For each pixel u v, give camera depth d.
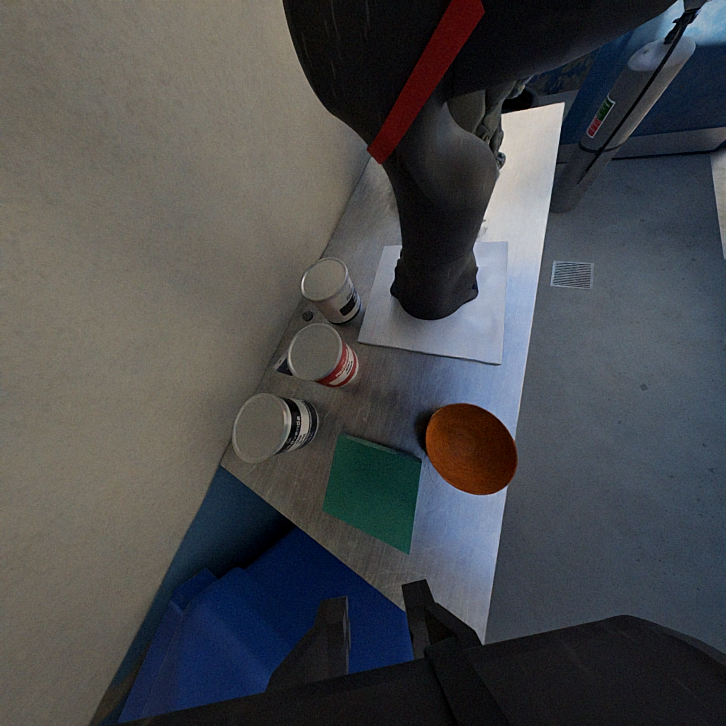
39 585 0.243
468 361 0.347
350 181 0.614
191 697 0.279
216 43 0.264
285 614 0.358
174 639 0.317
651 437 0.821
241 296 0.386
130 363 0.267
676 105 1.048
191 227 0.289
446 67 0.115
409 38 0.110
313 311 0.498
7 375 0.190
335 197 0.568
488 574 0.251
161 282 0.274
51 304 0.202
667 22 0.882
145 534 0.337
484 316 0.356
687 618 0.654
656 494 0.764
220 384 0.392
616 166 1.286
